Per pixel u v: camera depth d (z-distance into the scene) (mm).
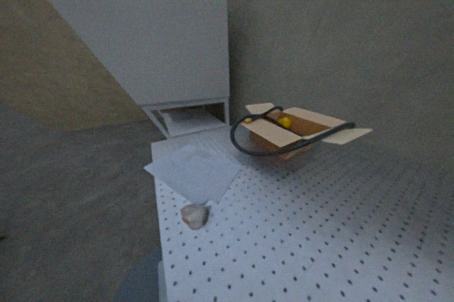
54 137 1705
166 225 225
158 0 593
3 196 909
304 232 216
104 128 1971
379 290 159
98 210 820
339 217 238
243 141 491
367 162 380
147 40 683
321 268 176
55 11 1103
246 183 309
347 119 631
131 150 1433
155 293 367
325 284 163
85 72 1479
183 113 1756
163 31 683
